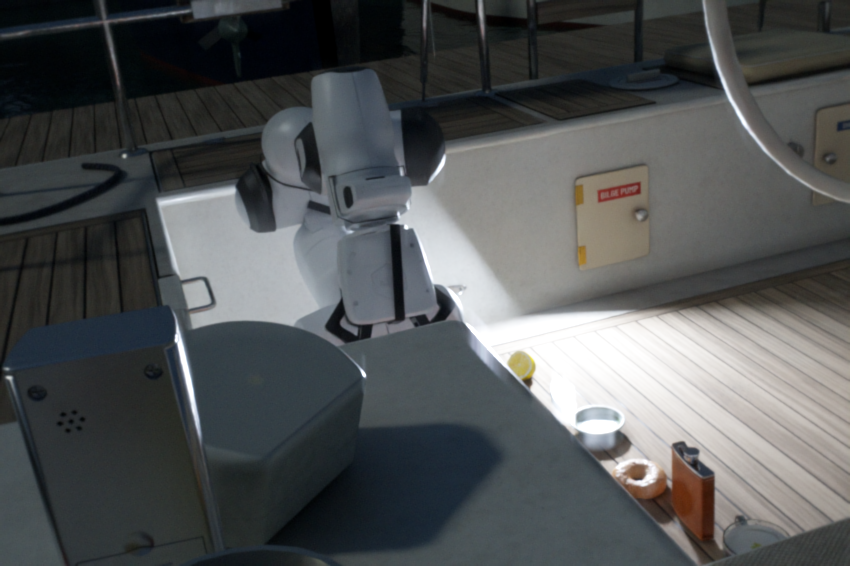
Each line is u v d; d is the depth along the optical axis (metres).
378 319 1.035
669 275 2.282
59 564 0.388
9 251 1.601
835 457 1.552
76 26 2.057
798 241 2.377
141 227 1.654
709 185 2.234
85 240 1.620
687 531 1.416
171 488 0.277
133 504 0.277
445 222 2.044
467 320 2.141
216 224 1.883
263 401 0.382
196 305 1.924
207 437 0.358
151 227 1.647
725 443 1.621
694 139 2.179
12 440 0.488
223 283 1.927
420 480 0.418
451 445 0.442
